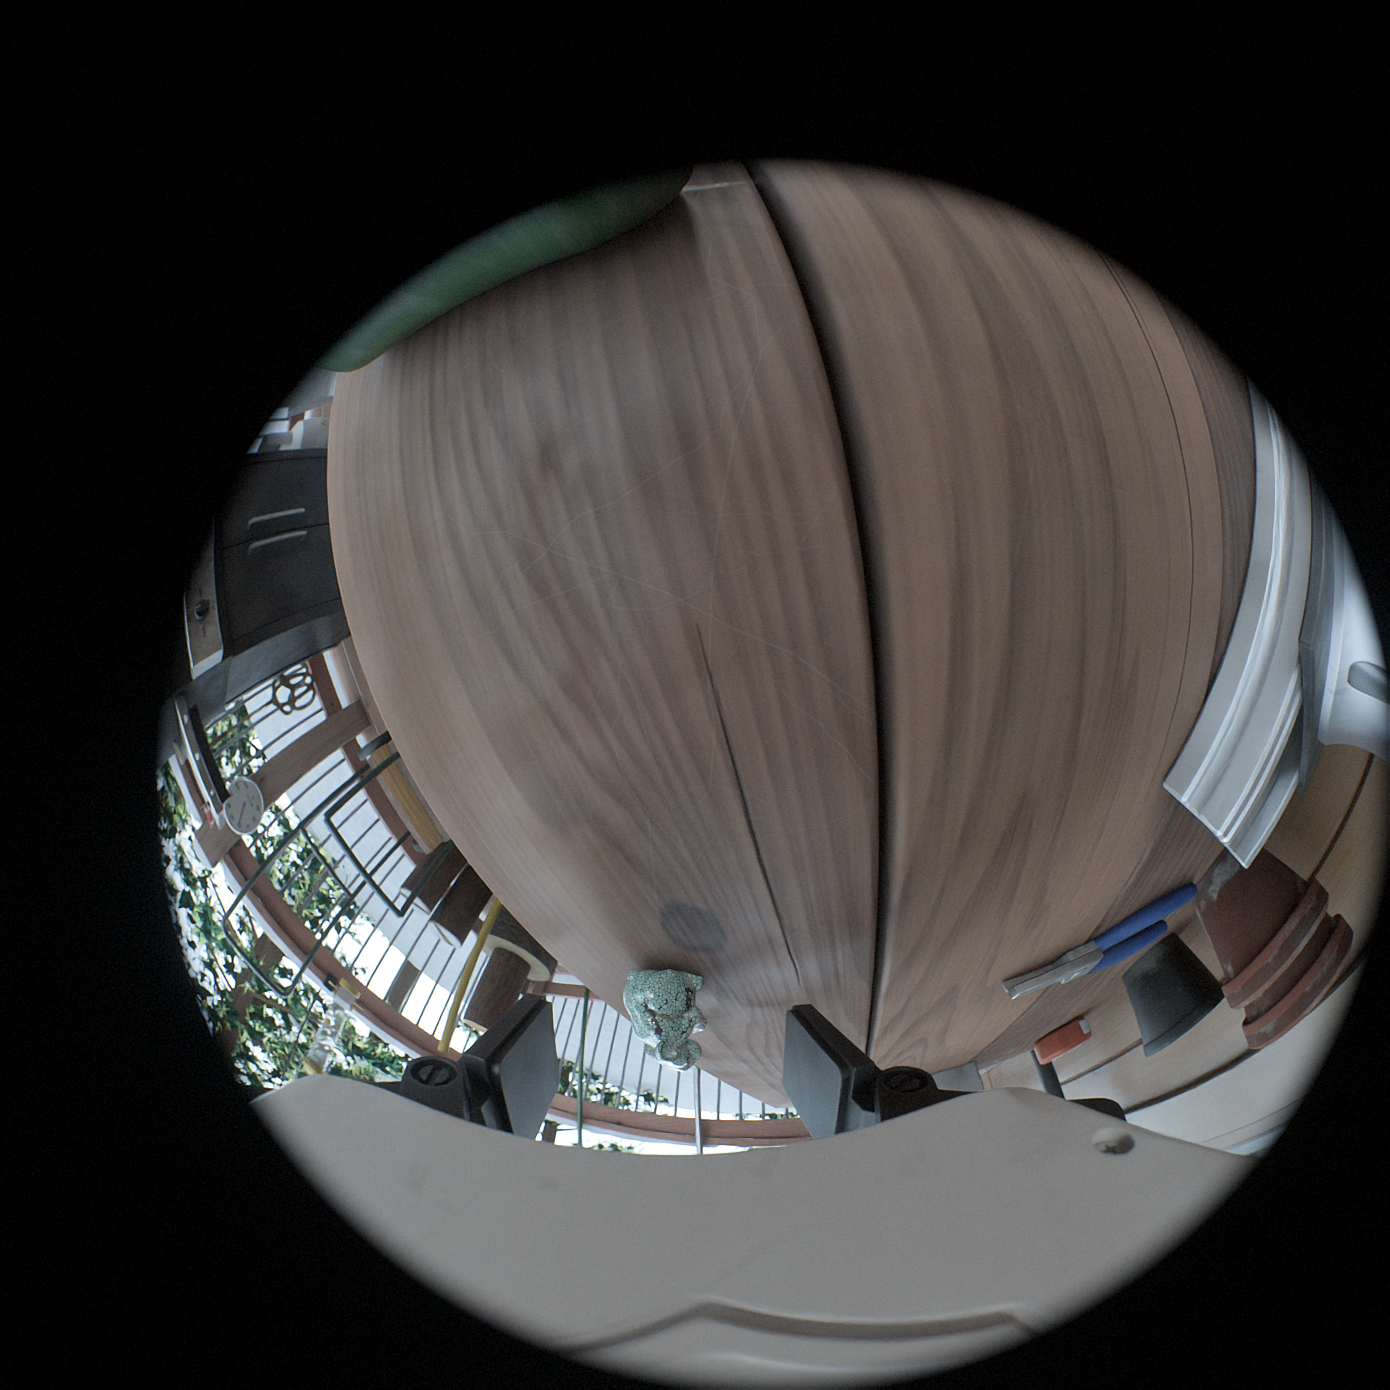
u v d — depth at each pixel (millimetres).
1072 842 83
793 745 64
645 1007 92
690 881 83
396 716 55
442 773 64
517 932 1108
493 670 53
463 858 1185
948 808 73
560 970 1791
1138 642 51
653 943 99
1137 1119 152
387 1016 630
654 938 97
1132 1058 225
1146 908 117
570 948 103
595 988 121
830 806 72
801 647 55
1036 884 93
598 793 68
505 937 1063
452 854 1122
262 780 313
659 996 94
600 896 86
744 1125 1008
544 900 88
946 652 55
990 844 81
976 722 62
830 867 81
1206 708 56
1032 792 72
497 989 950
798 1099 71
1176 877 112
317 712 594
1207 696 56
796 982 114
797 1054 77
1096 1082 280
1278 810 53
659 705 59
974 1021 171
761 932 95
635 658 54
